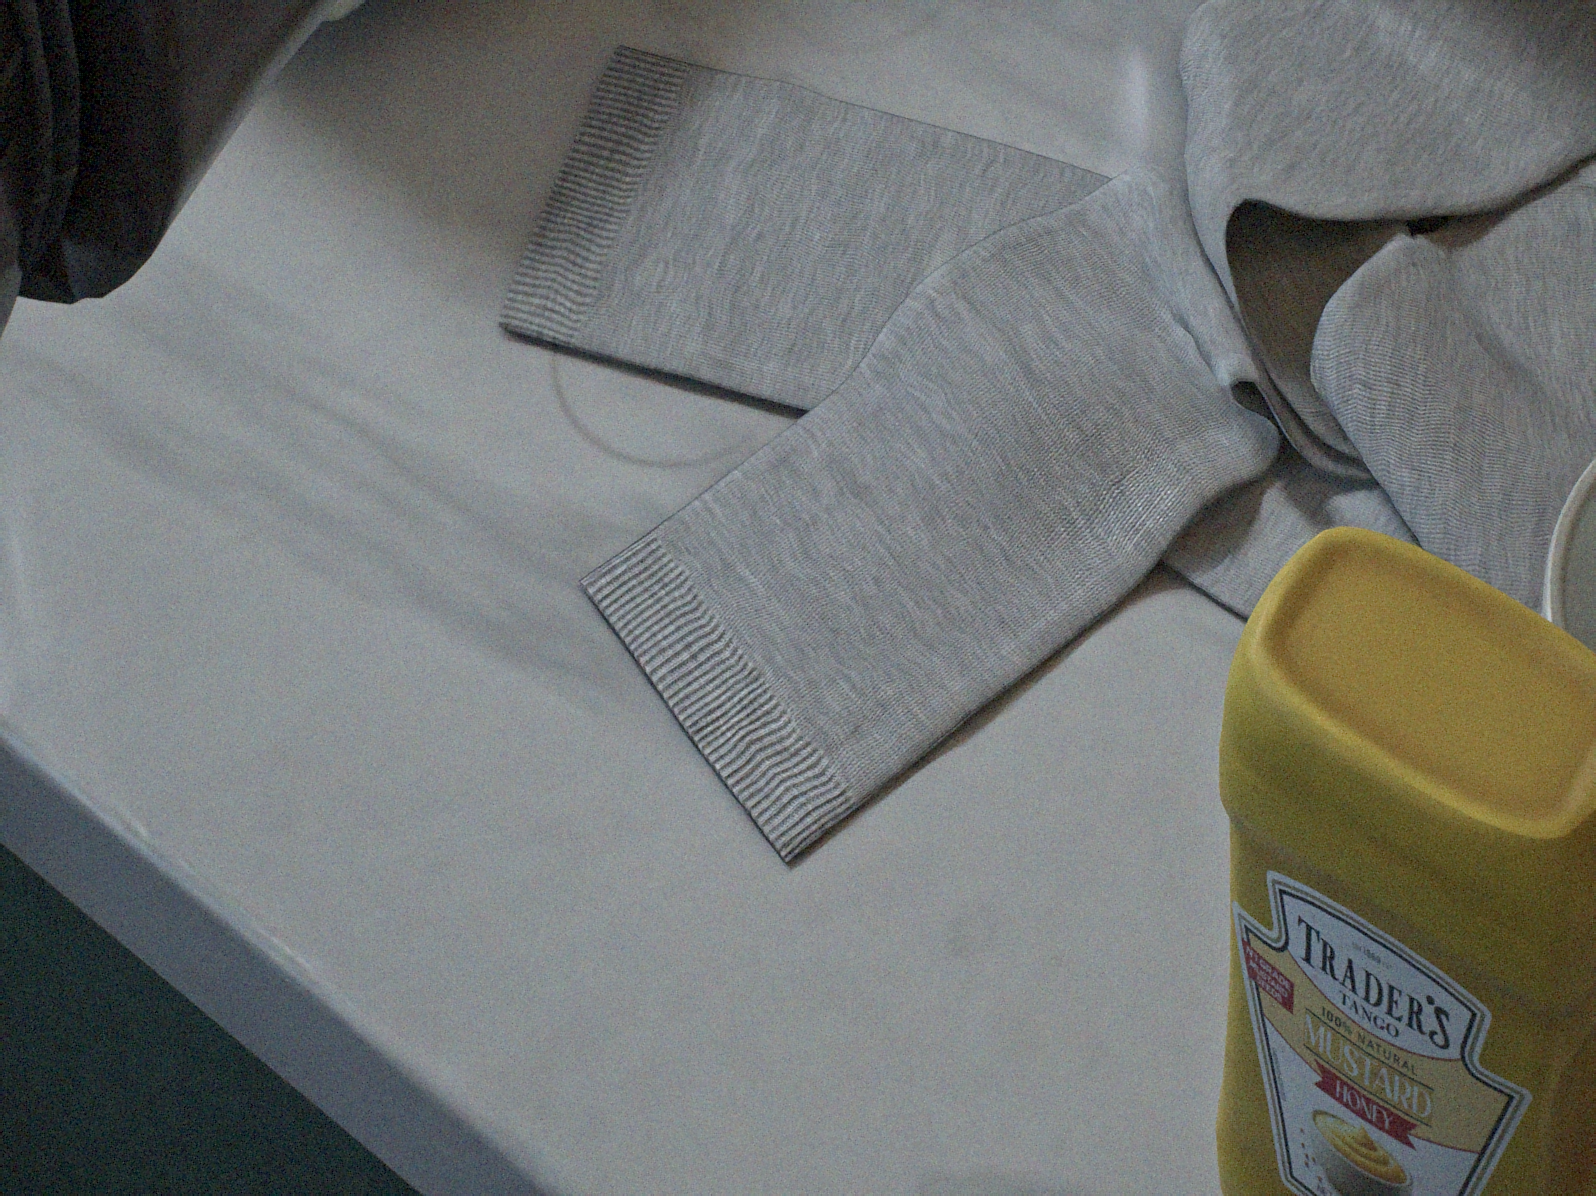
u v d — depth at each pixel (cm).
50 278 32.1
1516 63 100.8
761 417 95.9
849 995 87.2
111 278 31.7
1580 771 70.6
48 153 30.7
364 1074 88.0
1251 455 94.1
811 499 94.2
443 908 88.8
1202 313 94.2
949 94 101.3
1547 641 72.1
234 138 101.3
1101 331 95.2
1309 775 71.6
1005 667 91.4
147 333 98.0
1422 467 91.7
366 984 87.8
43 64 30.3
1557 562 80.3
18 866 99.8
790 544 93.5
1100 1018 86.7
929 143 100.0
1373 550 73.3
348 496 95.1
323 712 91.7
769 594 92.8
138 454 95.9
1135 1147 85.0
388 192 100.2
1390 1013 73.5
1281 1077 76.5
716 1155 85.2
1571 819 70.0
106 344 97.8
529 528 94.4
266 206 100.0
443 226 99.5
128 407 96.7
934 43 102.2
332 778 90.7
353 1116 89.3
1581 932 70.6
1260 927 74.9
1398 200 97.1
